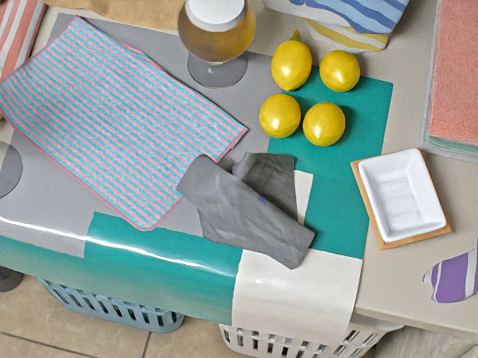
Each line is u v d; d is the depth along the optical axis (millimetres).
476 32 1112
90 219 1077
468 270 1047
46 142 1124
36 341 1934
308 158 1122
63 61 1177
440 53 1102
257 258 1060
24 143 1125
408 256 1069
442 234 1082
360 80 1174
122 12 1208
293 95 1162
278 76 1129
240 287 1056
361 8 1126
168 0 1217
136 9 1209
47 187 1096
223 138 1125
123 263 1074
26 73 1159
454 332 1046
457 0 1135
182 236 1070
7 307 1964
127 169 1109
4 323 1947
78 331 1944
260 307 1078
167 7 1213
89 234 1070
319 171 1115
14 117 1134
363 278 1056
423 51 1197
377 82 1173
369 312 1051
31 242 1085
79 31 1192
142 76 1161
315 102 1158
